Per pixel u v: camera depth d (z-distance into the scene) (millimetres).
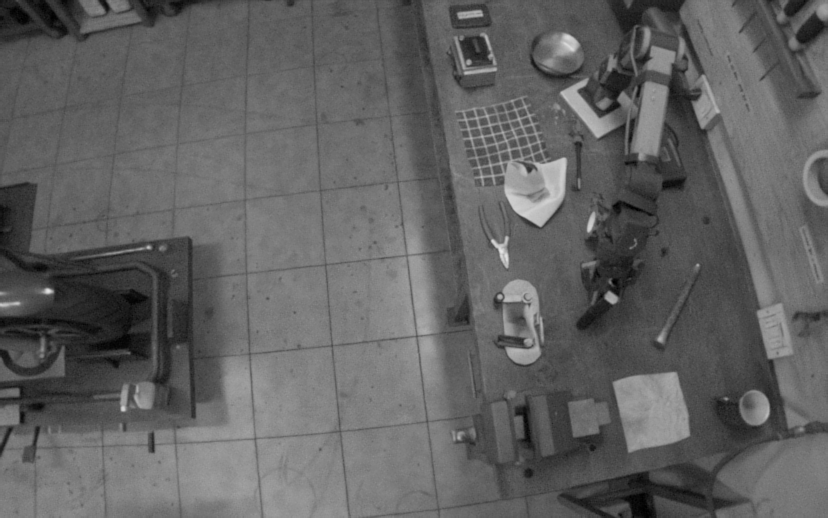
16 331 1585
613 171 1268
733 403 1018
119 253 1906
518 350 1122
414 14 2213
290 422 1937
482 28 1398
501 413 939
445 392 1978
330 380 1987
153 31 2502
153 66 2431
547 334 1145
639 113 901
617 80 1178
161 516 1812
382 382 1987
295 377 1989
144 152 2281
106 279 1891
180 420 1928
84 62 2448
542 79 1348
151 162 2265
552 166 1242
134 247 1932
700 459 1428
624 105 1311
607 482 1872
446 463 1897
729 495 1276
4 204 2188
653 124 887
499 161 1270
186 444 1901
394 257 2141
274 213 2192
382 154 2278
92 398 1721
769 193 1020
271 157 2272
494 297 1131
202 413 1939
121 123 2330
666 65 884
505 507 1848
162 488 1846
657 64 886
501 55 1370
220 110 2347
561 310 1162
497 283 1179
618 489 1864
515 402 1082
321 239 2158
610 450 1068
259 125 2321
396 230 2173
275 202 2207
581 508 1578
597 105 1288
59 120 2341
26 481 1829
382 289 2097
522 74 1351
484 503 1853
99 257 1906
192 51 2456
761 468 1137
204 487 1853
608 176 1263
